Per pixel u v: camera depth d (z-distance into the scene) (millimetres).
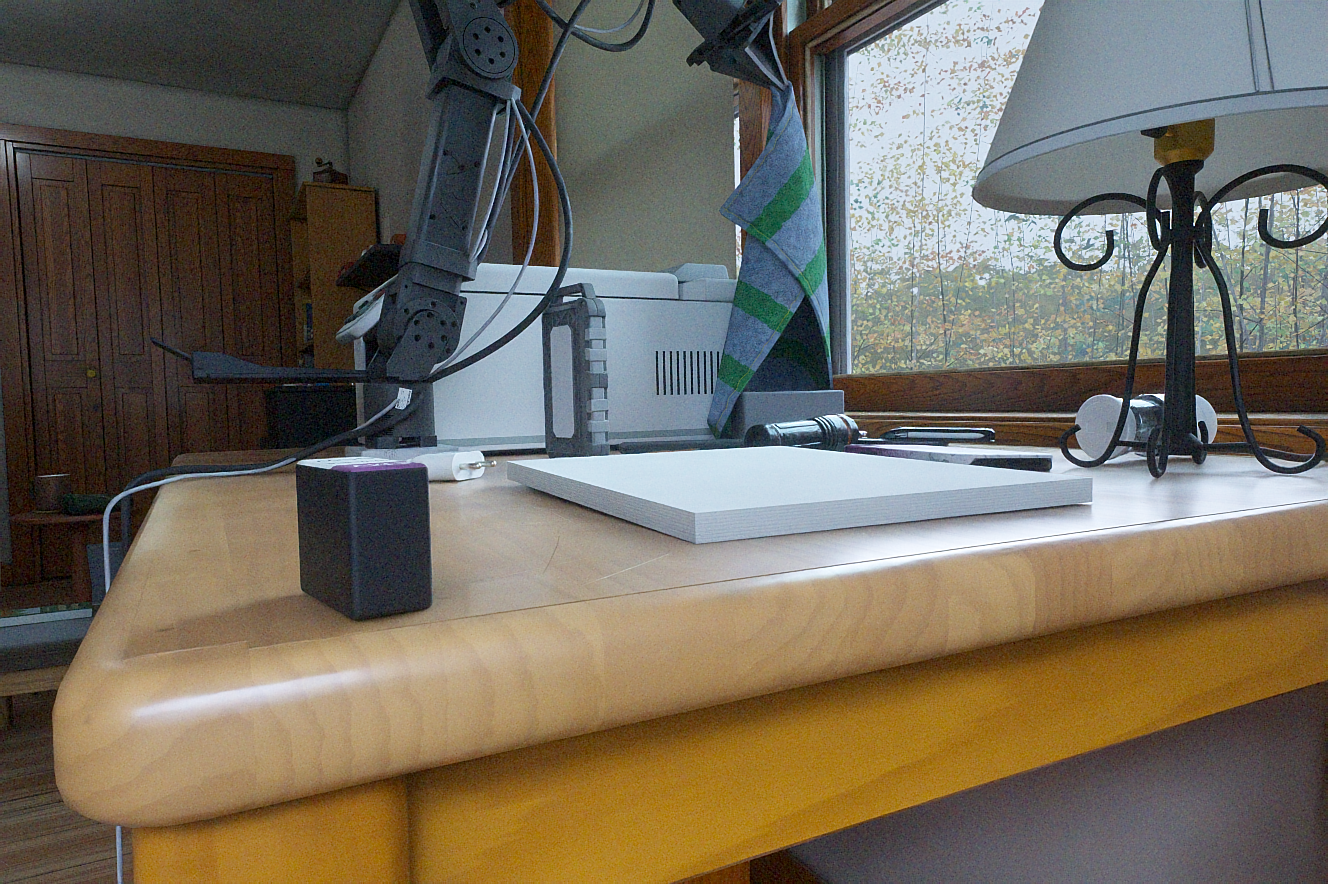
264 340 4620
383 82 3833
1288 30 459
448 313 791
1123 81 488
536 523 401
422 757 213
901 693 330
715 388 980
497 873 257
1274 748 729
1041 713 367
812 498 368
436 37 849
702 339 1016
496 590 261
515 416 912
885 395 1305
